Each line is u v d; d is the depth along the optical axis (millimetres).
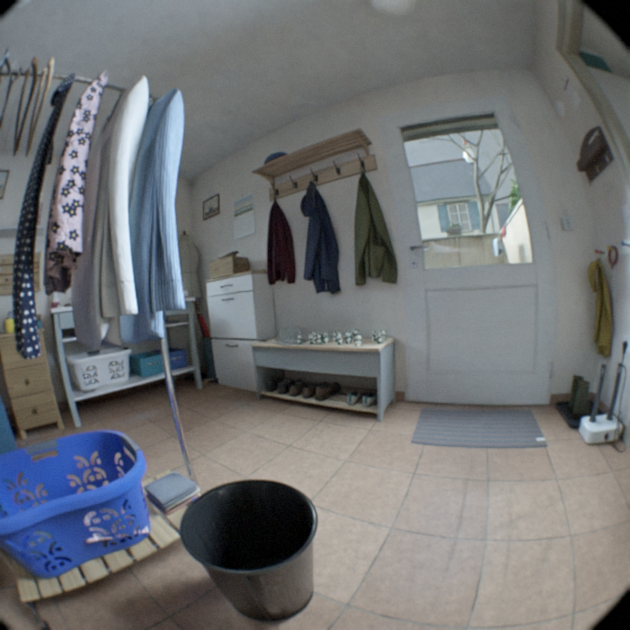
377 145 1599
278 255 2080
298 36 955
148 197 497
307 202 1775
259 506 560
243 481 556
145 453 1163
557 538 302
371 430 1370
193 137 1978
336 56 1147
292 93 1561
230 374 2324
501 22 436
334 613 352
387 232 1610
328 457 1152
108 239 411
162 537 501
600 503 285
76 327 624
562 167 874
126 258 425
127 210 463
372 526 672
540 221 1057
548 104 768
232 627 299
